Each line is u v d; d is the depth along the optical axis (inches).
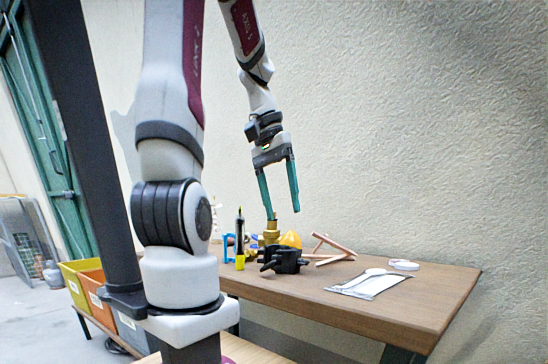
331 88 26.45
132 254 14.43
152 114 9.74
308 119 29.02
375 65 23.54
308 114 28.82
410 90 22.64
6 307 106.32
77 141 11.15
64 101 10.45
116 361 70.19
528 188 20.33
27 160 104.81
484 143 20.96
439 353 29.30
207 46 33.74
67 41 9.65
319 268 24.30
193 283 12.29
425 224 25.59
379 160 26.09
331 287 19.20
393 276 21.18
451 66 20.55
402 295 17.50
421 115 22.79
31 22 9.44
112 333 58.54
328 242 25.45
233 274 22.72
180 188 10.46
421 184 24.61
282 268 22.47
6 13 71.48
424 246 26.35
